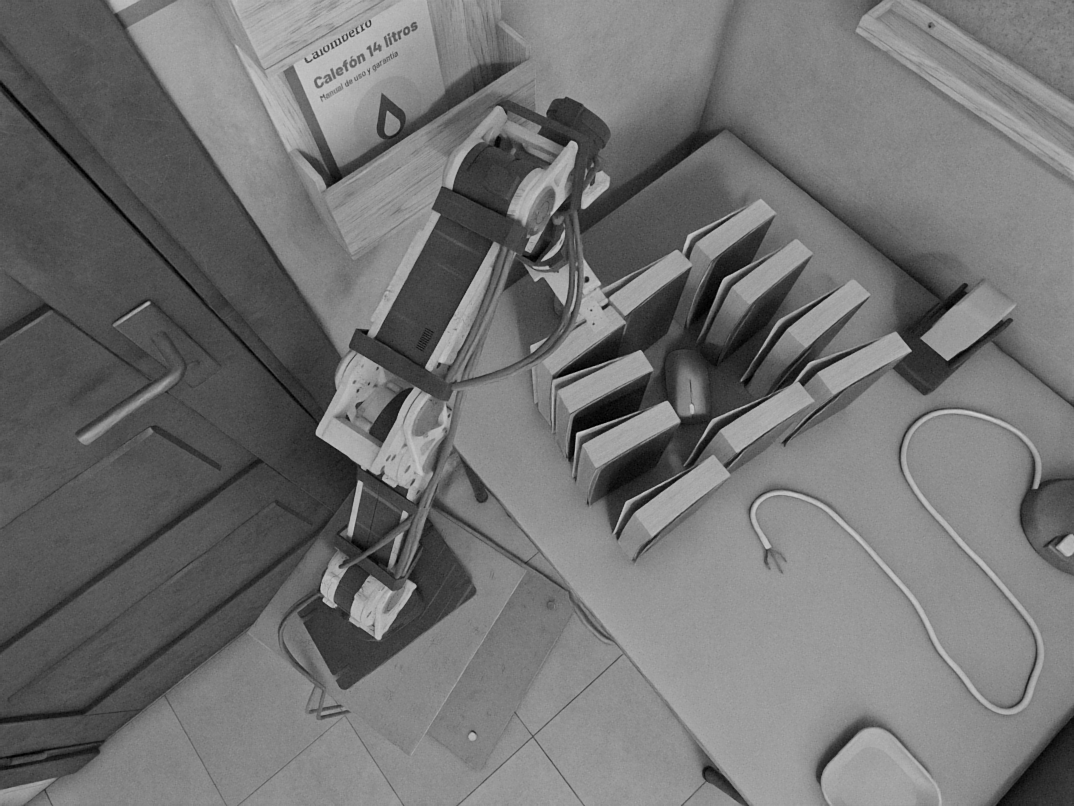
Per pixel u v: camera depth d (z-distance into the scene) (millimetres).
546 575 1590
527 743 1461
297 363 877
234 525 1162
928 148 859
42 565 873
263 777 1456
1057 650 803
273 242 712
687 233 1039
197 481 968
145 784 1460
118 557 993
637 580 851
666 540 868
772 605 834
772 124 1041
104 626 1122
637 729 1462
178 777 1463
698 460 839
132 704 1439
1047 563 840
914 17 758
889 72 837
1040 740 769
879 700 791
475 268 516
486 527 1637
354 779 1448
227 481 1036
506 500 896
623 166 1103
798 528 867
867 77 865
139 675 1346
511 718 1480
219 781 1457
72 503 820
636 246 1034
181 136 538
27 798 1440
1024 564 840
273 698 1514
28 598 906
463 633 873
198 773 1464
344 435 539
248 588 1390
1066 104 691
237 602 1404
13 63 439
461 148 519
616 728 1465
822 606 831
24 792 1403
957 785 756
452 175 514
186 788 1454
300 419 1020
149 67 499
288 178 662
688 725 789
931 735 775
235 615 1452
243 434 947
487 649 1523
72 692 1212
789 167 1068
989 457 892
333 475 1250
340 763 1460
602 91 906
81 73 457
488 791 1430
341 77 600
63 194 526
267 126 603
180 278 668
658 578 851
